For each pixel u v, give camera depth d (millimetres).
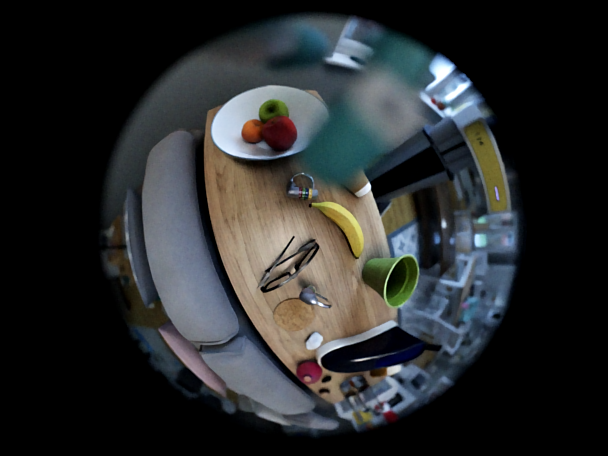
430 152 362
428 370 1370
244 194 258
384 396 217
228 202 249
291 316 252
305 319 258
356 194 289
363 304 298
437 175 399
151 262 116
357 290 297
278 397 136
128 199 131
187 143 177
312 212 287
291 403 138
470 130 91
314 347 224
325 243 288
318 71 303
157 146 126
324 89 421
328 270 285
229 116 198
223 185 248
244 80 254
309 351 256
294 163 287
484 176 116
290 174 283
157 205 129
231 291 276
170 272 127
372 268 262
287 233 272
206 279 174
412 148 430
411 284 220
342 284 289
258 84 302
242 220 254
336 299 283
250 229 256
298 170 288
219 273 264
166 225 136
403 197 1384
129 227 136
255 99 214
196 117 298
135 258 143
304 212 283
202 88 188
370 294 304
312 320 261
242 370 138
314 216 287
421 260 1403
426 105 478
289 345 247
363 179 261
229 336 162
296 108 255
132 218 149
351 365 191
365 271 286
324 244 287
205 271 179
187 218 172
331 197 299
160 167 130
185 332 118
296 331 256
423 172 460
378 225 323
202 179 278
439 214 980
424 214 1255
